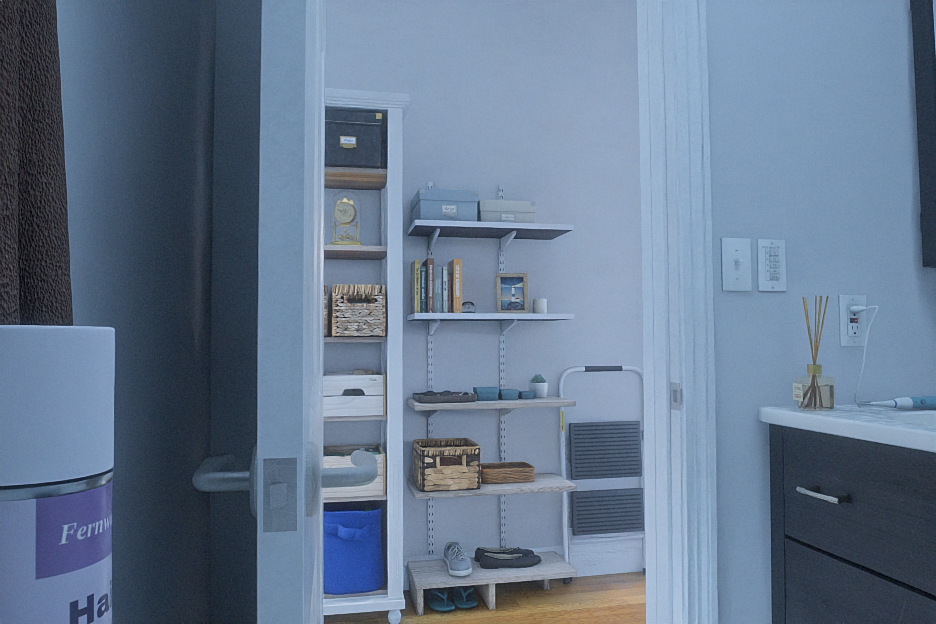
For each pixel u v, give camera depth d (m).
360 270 2.882
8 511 0.202
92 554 0.219
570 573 2.749
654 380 1.541
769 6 1.518
